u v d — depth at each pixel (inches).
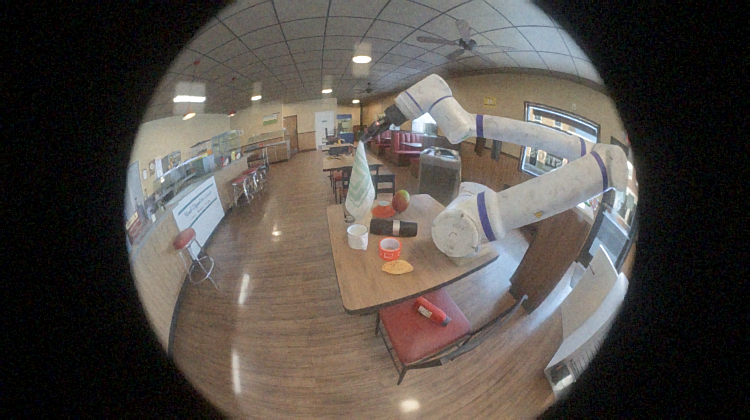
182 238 27.50
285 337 34.07
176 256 29.36
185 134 74.16
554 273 29.18
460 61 83.13
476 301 47.40
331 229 33.92
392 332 25.81
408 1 25.77
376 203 44.79
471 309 44.87
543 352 19.56
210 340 19.93
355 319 43.80
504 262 62.64
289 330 36.58
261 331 33.09
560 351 13.21
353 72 138.18
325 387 22.98
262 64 67.37
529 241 74.44
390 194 125.81
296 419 10.79
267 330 34.19
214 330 24.39
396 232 31.43
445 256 27.61
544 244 34.32
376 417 16.13
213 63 27.79
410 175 170.64
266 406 10.76
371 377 27.41
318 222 90.14
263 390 15.48
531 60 36.09
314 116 297.29
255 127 212.88
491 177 124.04
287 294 48.40
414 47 75.43
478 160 134.62
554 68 26.18
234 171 102.85
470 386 21.07
